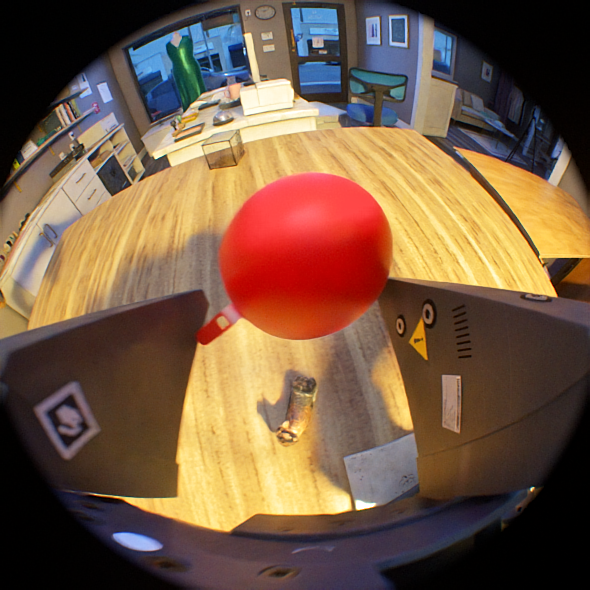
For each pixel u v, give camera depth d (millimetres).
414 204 369
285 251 59
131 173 1956
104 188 1378
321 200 56
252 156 504
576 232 329
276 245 59
